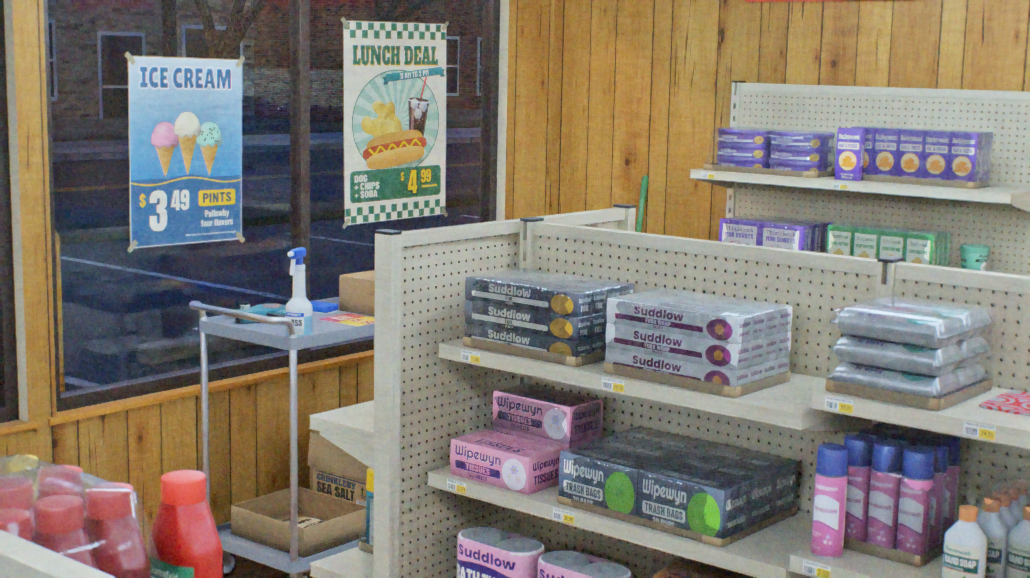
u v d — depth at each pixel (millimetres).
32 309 4310
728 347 2701
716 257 3066
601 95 5959
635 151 5881
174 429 4779
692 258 3084
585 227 3268
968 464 2734
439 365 3256
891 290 2785
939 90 4967
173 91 4694
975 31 4914
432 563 3322
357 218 5415
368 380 5469
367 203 5446
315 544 4596
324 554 4565
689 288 3098
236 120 4910
